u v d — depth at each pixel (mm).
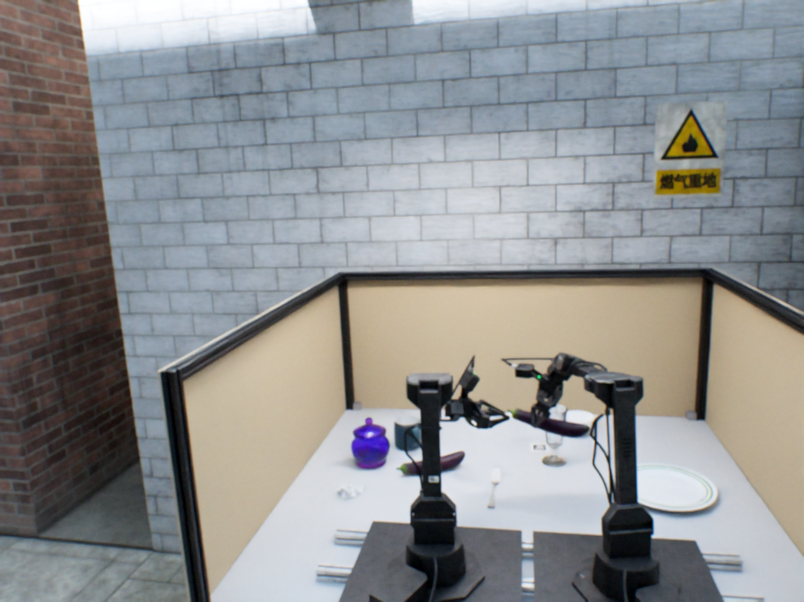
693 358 2163
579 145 2148
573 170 2169
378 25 2196
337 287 2311
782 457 1517
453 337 2306
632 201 2152
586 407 2269
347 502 1727
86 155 3344
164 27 2349
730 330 1904
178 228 2509
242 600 1334
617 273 2129
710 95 2036
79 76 3286
